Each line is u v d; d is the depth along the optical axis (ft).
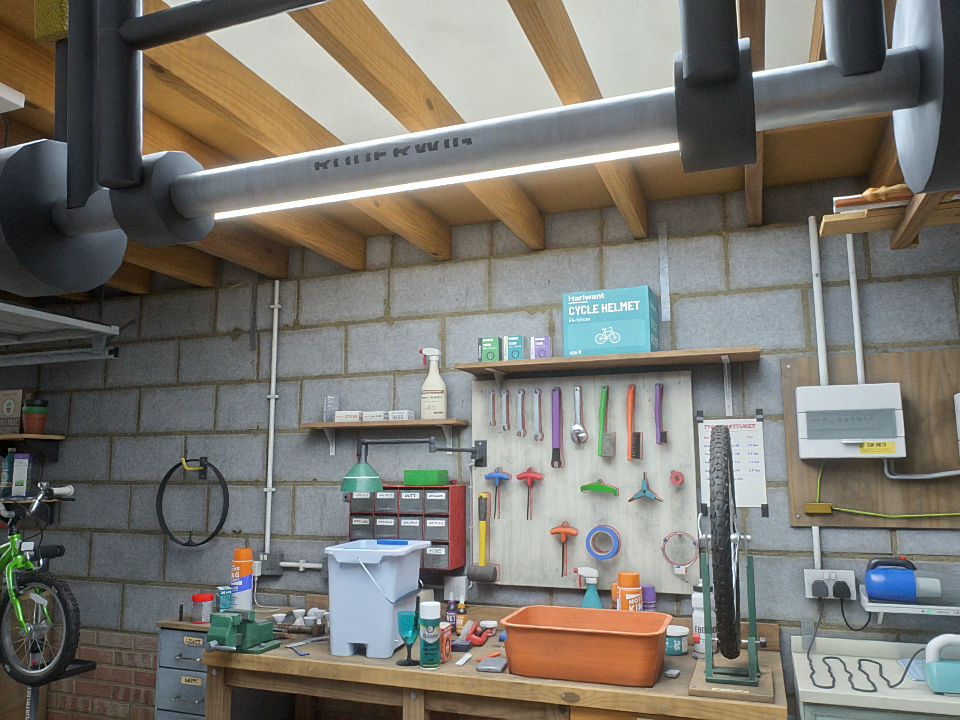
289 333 10.551
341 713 9.466
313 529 9.978
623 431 8.565
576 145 1.069
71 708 11.022
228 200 1.282
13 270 1.368
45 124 6.935
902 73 0.912
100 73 1.250
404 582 7.933
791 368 8.100
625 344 8.143
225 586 9.452
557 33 4.930
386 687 7.262
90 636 11.079
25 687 10.881
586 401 8.767
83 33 1.402
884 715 6.223
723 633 6.096
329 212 9.384
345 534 9.797
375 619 7.607
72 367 11.962
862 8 0.922
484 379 9.403
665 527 8.254
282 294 10.688
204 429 10.850
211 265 11.191
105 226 1.397
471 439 9.353
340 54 4.947
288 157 1.242
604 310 8.287
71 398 11.877
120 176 1.236
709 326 8.512
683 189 8.656
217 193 1.279
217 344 10.980
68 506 11.586
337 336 10.261
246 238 9.959
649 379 8.541
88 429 11.656
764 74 0.978
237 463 10.561
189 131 7.109
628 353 8.077
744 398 8.270
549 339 8.742
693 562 8.098
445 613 9.080
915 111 0.943
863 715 6.277
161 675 8.825
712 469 6.252
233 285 11.026
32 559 9.491
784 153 7.666
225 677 7.929
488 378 9.385
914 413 7.621
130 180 1.246
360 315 10.177
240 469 10.529
